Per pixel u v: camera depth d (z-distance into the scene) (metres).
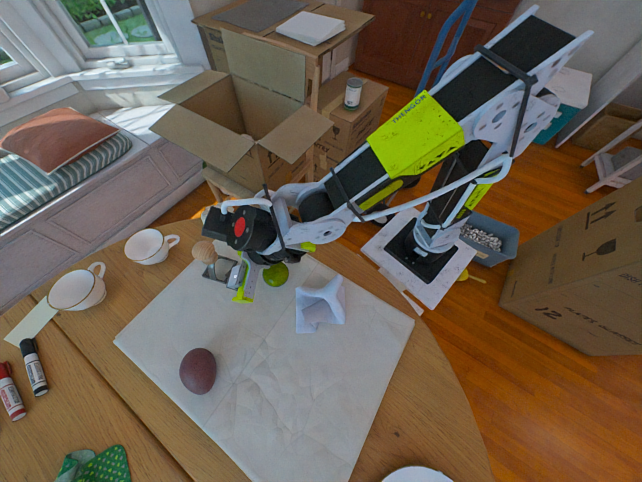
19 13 1.009
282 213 0.299
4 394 0.409
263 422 0.391
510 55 0.197
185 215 1.548
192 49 1.219
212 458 0.384
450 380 0.445
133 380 0.436
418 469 0.367
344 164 0.284
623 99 1.923
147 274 0.541
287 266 0.534
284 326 0.468
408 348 0.472
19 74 1.121
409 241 0.561
